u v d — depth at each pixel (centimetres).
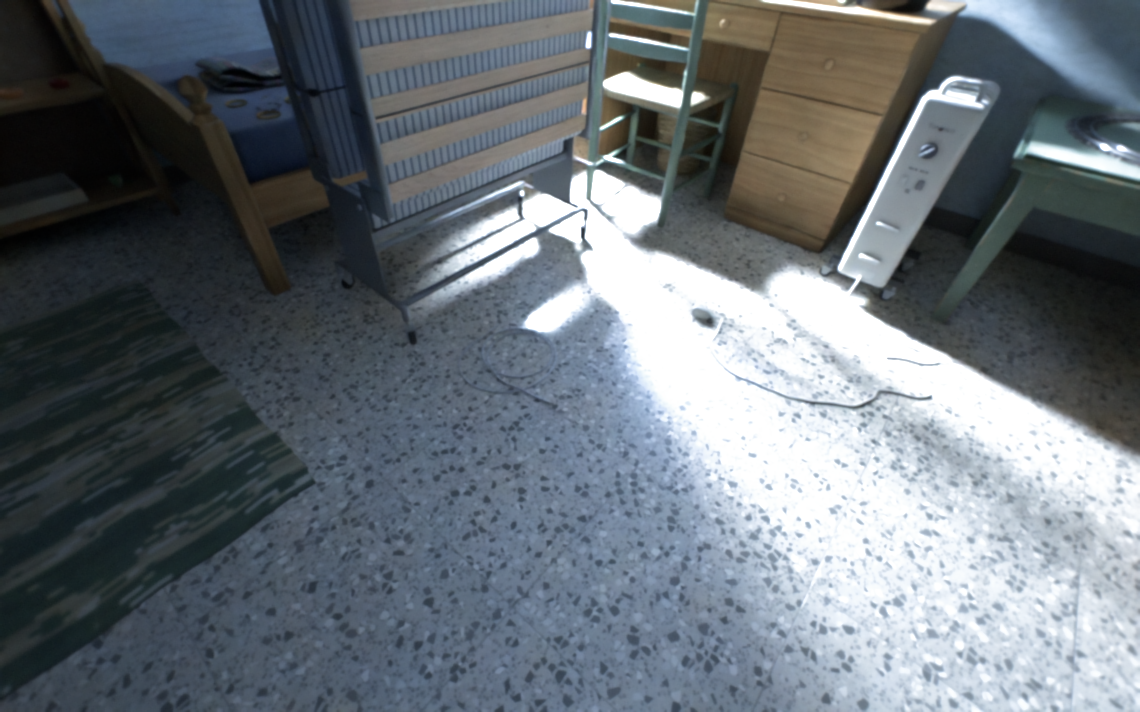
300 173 145.1
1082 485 112.8
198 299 151.6
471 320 148.7
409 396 125.7
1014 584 95.6
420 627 86.5
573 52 138.4
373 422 119.2
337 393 125.6
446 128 118.0
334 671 81.2
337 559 94.7
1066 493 111.1
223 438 113.7
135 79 139.2
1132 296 170.3
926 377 137.2
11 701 76.8
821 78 155.4
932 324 154.9
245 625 85.8
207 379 127.0
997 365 141.9
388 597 90.0
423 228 165.8
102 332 138.5
